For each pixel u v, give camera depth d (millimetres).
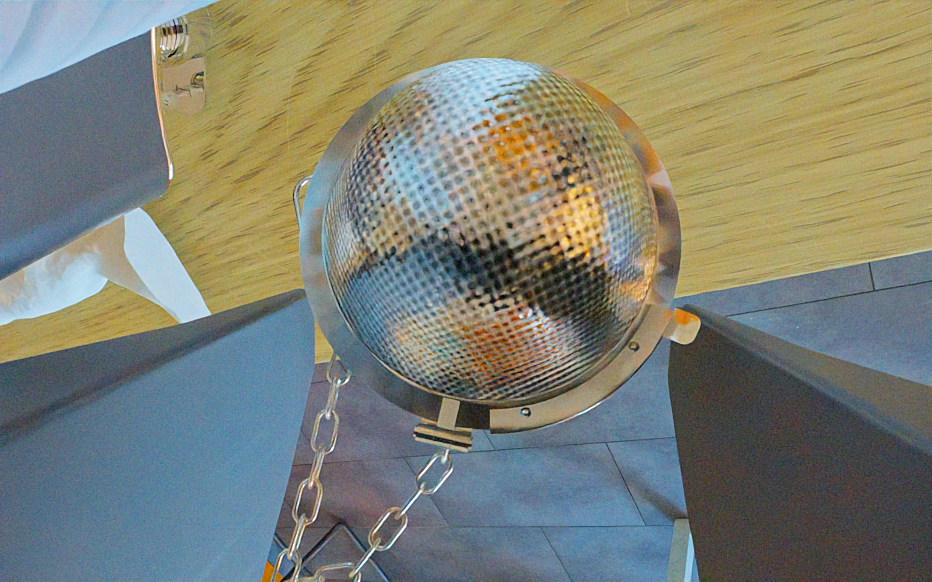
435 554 2117
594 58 173
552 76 68
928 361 1151
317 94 208
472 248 61
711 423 79
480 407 83
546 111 63
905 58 147
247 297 277
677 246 86
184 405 61
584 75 176
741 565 69
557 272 63
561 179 61
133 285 258
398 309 69
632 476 1590
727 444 74
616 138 68
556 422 82
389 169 64
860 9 145
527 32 175
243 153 232
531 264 62
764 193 178
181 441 60
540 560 1934
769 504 63
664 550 1714
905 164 161
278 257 257
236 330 71
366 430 1851
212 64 215
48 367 53
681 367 91
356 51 195
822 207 175
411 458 1856
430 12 180
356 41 193
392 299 68
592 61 173
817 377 58
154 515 56
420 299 66
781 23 153
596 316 72
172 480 59
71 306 329
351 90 203
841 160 166
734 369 73
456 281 63
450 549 2068
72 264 277
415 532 2080
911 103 152
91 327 334
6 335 373
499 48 180
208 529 66
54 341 356
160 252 258
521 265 62
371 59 195
